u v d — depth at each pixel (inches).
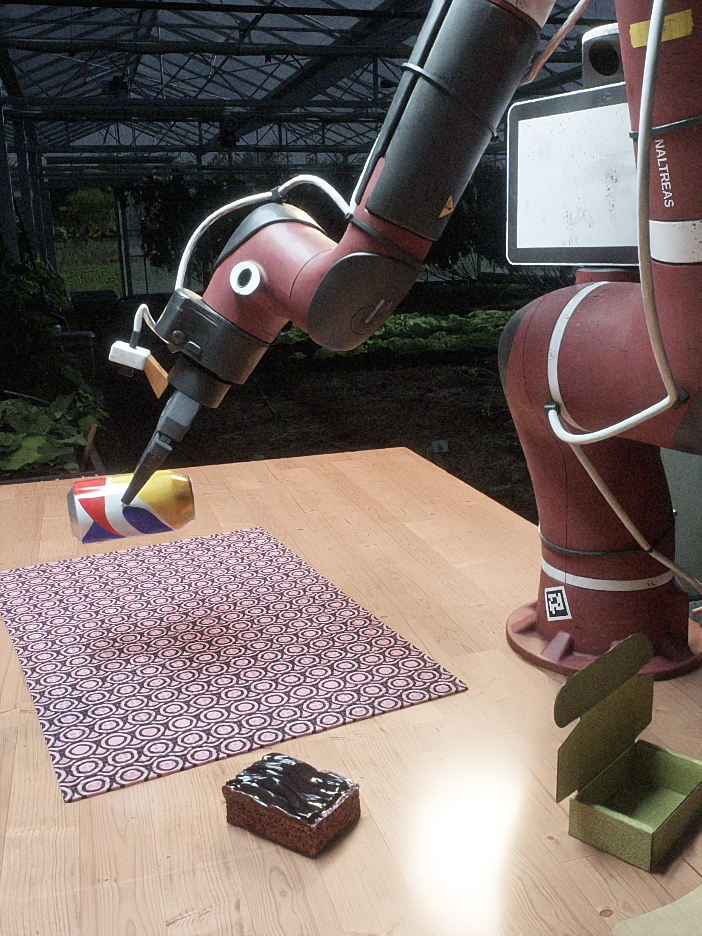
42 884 24.94
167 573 47.92
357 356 334.06
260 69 424.51
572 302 31.12
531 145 36.45
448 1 28.51
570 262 35.76
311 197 767.21
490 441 191.96
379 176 29.87
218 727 32.52
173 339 35.39
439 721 32.70
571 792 25.84
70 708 34.19
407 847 26.00
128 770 30.03
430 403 236.37
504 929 22.81
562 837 26.22
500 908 23.53
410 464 69.82
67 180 597.84
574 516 35.74
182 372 36.08
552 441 34.75
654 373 27.67
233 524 56.31
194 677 36.33
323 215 784.87
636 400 28.64
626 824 24.83
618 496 35.07
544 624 37.97
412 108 29.10
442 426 207.00
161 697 34.81
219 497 62.38
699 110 23.29
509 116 37.17
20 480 107.27
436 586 45.33
